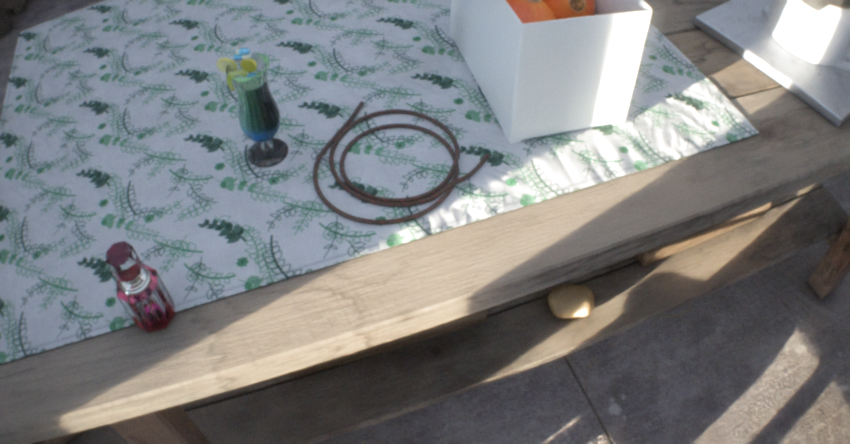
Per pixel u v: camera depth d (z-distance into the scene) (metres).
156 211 0.715
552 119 0.764
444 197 0.719
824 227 1.409
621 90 0.756
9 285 0.646
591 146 0.776
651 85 0.854
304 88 0.847
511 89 0.723
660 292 1.304
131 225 0.702
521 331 1.253
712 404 1.368
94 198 0.729
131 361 0.595
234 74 0.654
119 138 0.796
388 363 1.212
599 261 0.698
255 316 0.631
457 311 0.662
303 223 0.703
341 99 0.831
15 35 2.406
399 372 1.200
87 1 2.530
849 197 1.769
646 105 0.827
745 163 0.765
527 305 1.290
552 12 0.737
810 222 1.420
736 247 1.375
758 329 1.488
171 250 0.680
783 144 0.789
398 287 0.654
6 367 0.581
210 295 0.644
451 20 0.893
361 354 1.200
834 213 1.438
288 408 1.150
